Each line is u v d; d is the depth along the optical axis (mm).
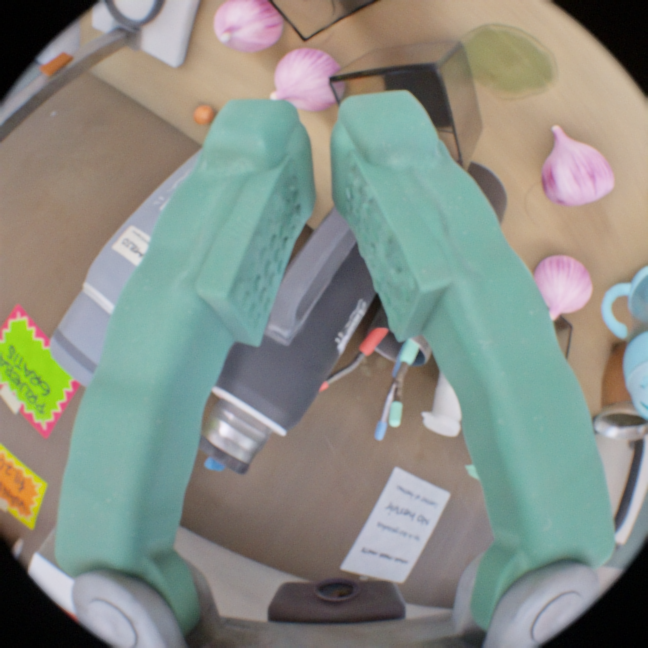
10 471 248
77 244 338
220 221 52
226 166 56
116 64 330
